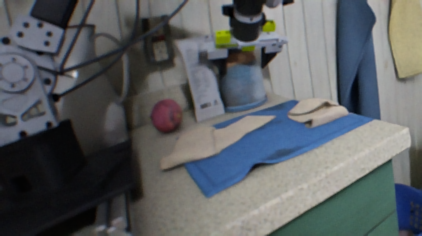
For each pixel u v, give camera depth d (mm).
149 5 438
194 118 501
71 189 141
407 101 1459
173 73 531
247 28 433
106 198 157
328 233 343
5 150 93
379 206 432
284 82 836
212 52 424
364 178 388
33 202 110
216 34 404
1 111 89
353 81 971
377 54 1190
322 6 893
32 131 117
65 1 131
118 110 327
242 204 225
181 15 515
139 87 460
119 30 389
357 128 411
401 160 1521
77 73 243
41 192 123
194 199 225
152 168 280
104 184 168
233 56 499
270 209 231
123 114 346
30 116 133
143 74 463
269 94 675
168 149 342
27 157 110
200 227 187
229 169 285
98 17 338
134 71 442
